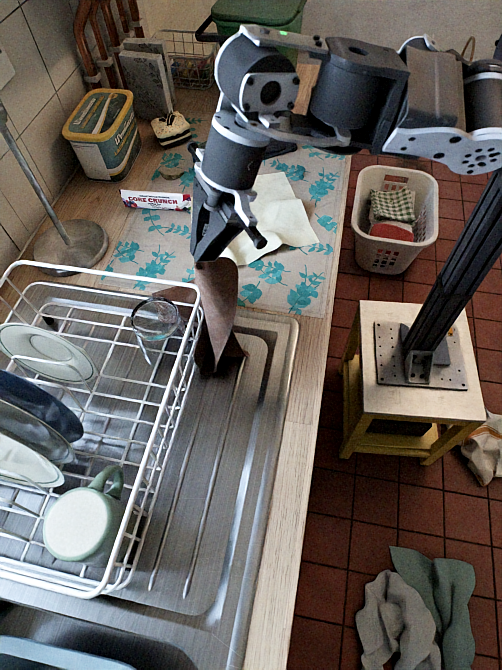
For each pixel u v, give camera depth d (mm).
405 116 344
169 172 925
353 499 1417
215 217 426
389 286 1887
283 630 483
